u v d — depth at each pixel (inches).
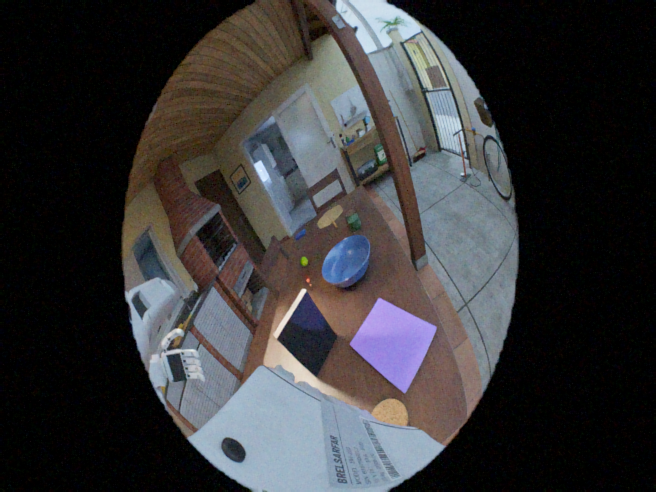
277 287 109.69
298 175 238.32
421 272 53.69
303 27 52.18
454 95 52.68
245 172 134.56
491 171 47.31
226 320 73.77
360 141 107.29
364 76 32.19
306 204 209.00
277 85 105.91
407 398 12.09
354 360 18.56
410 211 46.43
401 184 43.28
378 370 15.68
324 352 20.76
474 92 30.48
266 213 151.30
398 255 25.50
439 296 43.46
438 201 70.35
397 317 18.51
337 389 17.10
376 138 121.86
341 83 105.18
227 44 36.92
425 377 12.29
